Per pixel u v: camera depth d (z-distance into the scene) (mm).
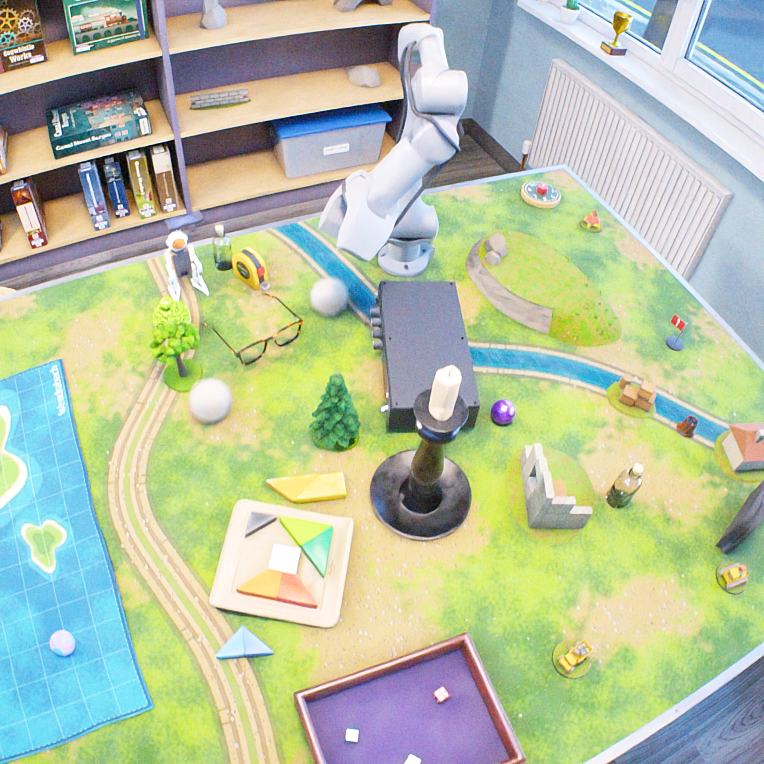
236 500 981
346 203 1018
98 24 2012
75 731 733
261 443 1050
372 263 1349
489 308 1291
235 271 1282
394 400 1032
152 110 2482
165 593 876
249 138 2904
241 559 901
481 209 1504
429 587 917
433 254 1366
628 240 1482
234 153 2930
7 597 837
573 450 1088
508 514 1002
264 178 2828
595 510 1017
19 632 808
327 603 880
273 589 866
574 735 792
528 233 1460
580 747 781
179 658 819
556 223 1496
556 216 1514
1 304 1202
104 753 725
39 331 1164
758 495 947
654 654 869
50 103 2327
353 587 908
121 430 1042
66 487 961
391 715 789
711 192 2056
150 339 1172
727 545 966
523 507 1008
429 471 912
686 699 825
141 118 2279
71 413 1049
